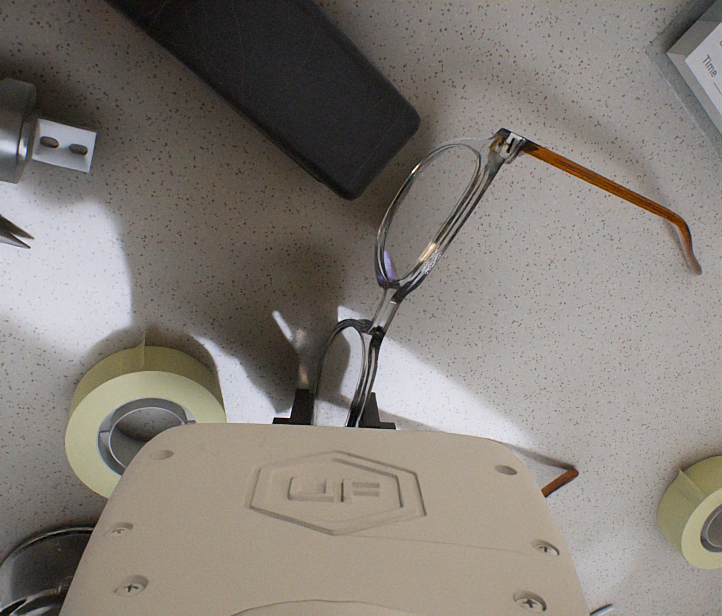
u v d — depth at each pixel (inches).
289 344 10.81
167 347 10.32
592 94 10.46
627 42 10.28
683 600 15.81
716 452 14.19
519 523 5.86
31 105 8.10
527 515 6.03
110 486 10.11
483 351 11.78
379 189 10.20
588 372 12.53
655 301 12.29
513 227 11.00
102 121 8.90
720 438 14.06
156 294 9.96
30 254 9.31
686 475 13.80
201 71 6.81
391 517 5.68
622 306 12.15
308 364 11.03
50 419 10.29
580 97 10.43
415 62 9.61
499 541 5.52
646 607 15.57
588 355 12.38
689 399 13.42
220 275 10.10
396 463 6.76
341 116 7.59
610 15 10.06
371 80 7.53
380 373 11.43
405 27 9.40
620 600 15.25
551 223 11.15
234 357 10.66
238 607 4.49
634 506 14.20
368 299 10.85
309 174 9.56
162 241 9.69
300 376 11.08
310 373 11.10
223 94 7.01
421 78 9.72
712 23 9.94
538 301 11.67
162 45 6.58
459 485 6.42
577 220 11.25
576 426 12.96
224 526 5.44
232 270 10.11
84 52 8.55
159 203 9.48
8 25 8.24
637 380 12.90
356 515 5.77
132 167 9.21
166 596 4.61
